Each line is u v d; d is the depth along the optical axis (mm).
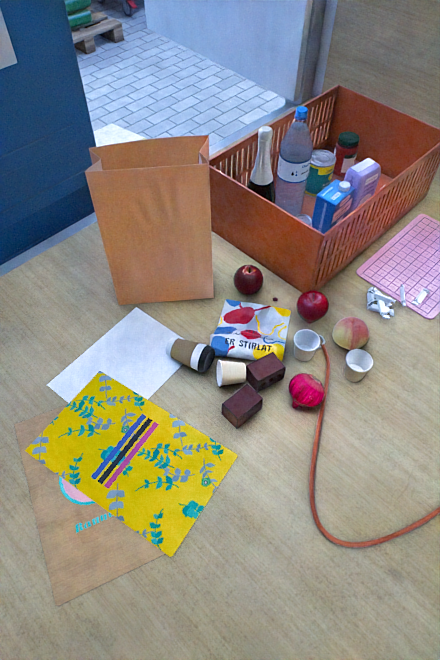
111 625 828
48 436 1034
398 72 1595
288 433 1045
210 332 1207
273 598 855
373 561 893
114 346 1179
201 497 959
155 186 991
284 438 1038
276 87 1858
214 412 1074
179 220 1066
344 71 1732
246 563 889
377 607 848
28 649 806
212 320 1230
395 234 1429
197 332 1206
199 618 836
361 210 1180
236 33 1855
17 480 978
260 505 953
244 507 950
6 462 1001
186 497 960
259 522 933
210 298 1274
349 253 1307
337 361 1158
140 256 1136
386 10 1510
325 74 1794
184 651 807
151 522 929
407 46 1527
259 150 1198
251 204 1224
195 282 1222
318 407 1084
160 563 888
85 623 830
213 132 2860
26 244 1474
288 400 1094
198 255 1153
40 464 998
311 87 1872
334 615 840
